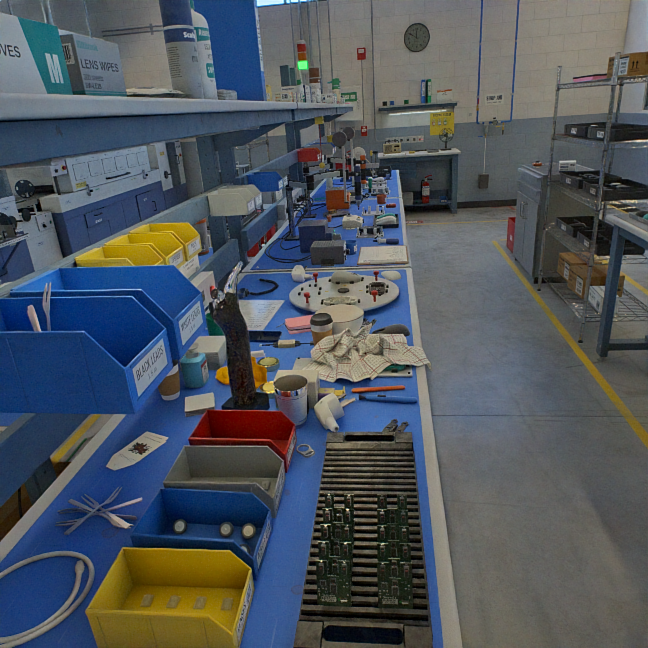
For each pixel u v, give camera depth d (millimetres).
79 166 5361
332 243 2371
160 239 1244
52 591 793
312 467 1026
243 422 1108
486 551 1900
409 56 7249
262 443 995
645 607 1652
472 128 7502
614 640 1560
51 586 802
